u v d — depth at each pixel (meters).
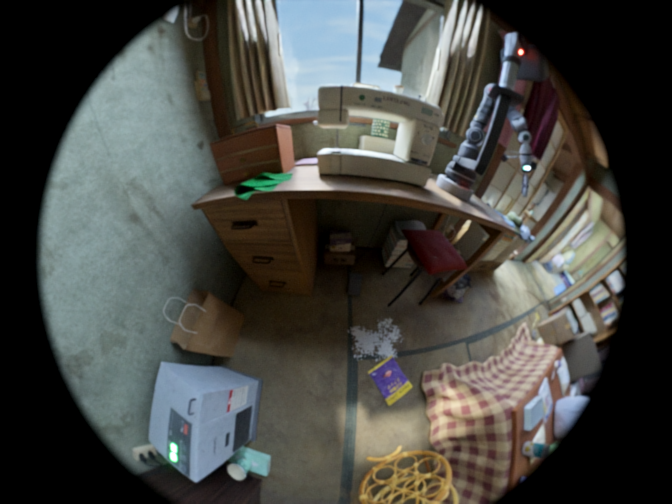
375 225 0.995
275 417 0.376
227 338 0.549
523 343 0.366
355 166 0.352
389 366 0.561
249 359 0.571
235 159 0.329
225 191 0.346
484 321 0.645
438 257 0.500
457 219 0.839
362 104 0.228
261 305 0.805
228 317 0.586
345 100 0.224
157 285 0.292
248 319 0.732
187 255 0.461
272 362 0.579
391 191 0.314
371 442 0.289
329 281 0.946
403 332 0.696
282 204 0.360
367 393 0.482
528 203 0.478
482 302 0.757
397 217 0.917
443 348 0.591
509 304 0.680
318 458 0.232
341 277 0.970
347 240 0.893
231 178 0.379
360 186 0.323
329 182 0.338
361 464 0.199
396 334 0.691
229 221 0.403
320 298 0.858
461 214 0.298
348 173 0.371
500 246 0.703
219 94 0.281
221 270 0.718
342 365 0.589
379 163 0.336
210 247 0.619
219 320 0.513
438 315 0.745
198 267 0.534
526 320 0.504
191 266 0.487
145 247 0.239
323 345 0.663
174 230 0.375
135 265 0.197
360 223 0.992
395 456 0.187
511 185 0.479
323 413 0.414
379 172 0.358
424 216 0.877
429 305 0.802
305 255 0.631
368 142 0.422
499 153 0.348
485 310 0.704
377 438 0.302
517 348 0.371
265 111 0.418
